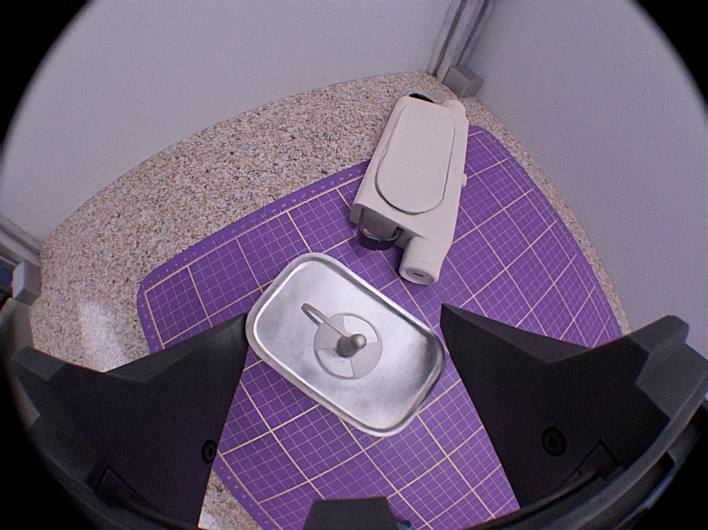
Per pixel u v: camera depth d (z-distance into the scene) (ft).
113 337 0.550
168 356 0.182
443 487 0.544
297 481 0.512
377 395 0.310
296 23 0.644
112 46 0.327
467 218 0.836
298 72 0.851
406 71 1.111
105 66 0.360
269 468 0.514
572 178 0.895
